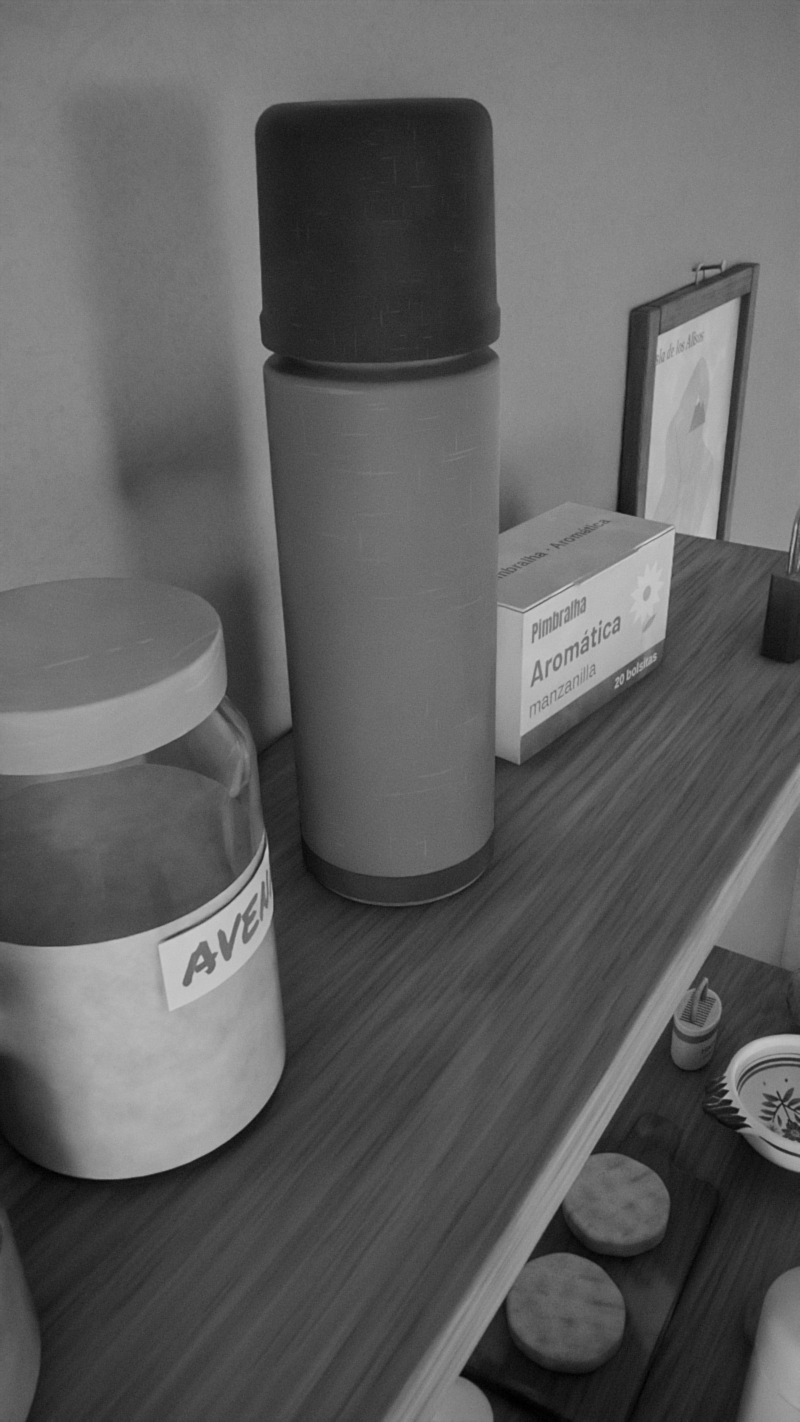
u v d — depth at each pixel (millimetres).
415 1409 275
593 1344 850
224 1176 325
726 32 798
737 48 822
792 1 895
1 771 259
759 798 486
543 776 505
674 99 751
